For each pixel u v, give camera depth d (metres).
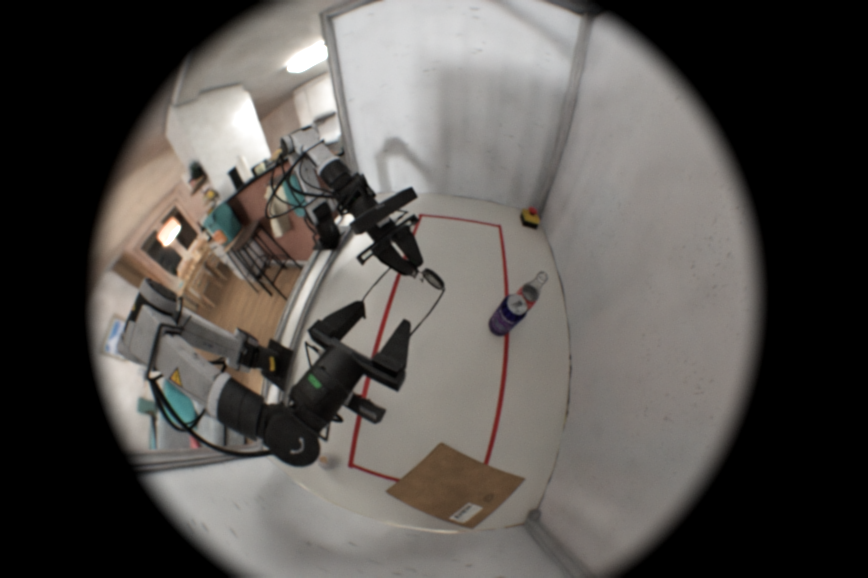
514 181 0.576
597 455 0.112
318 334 0.210
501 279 0.498
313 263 0.550
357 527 0.109
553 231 0.539
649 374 0.087
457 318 0.445
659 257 0.089
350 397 0.208
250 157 0.677
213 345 0.131
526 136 0.372
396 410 0.340
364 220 0.242
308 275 0.530
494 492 0.203
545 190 0.535
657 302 0.098
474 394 0.353
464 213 0.654
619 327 0.200
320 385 0.144
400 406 0.345
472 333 0.425
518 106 0.269
